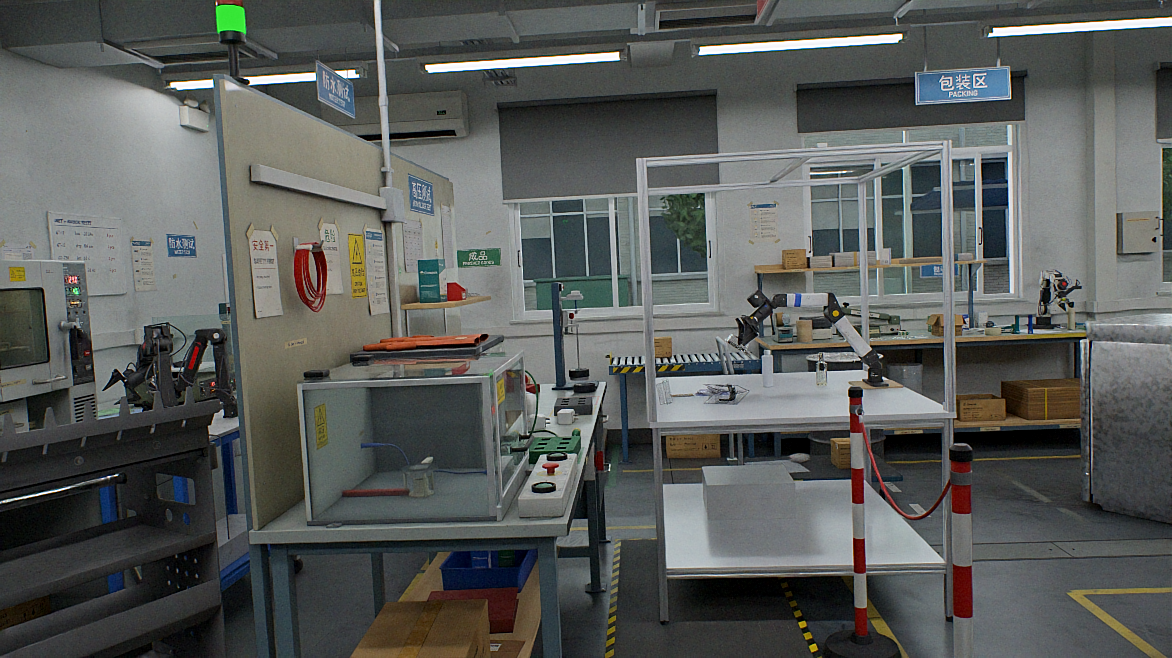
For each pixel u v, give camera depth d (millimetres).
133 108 4874
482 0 3694
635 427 6661
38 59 4063
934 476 5249
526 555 3249
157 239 5065
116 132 4703
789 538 3518
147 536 2273
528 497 1998
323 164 2522
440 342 2581
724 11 3762
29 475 1827
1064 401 5793
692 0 3663
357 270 2786
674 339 6591
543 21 3867
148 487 2362
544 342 6660
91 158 4475
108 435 1934
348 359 2665
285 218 2231
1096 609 3210
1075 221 6327
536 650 3107
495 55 4909
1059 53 6248
